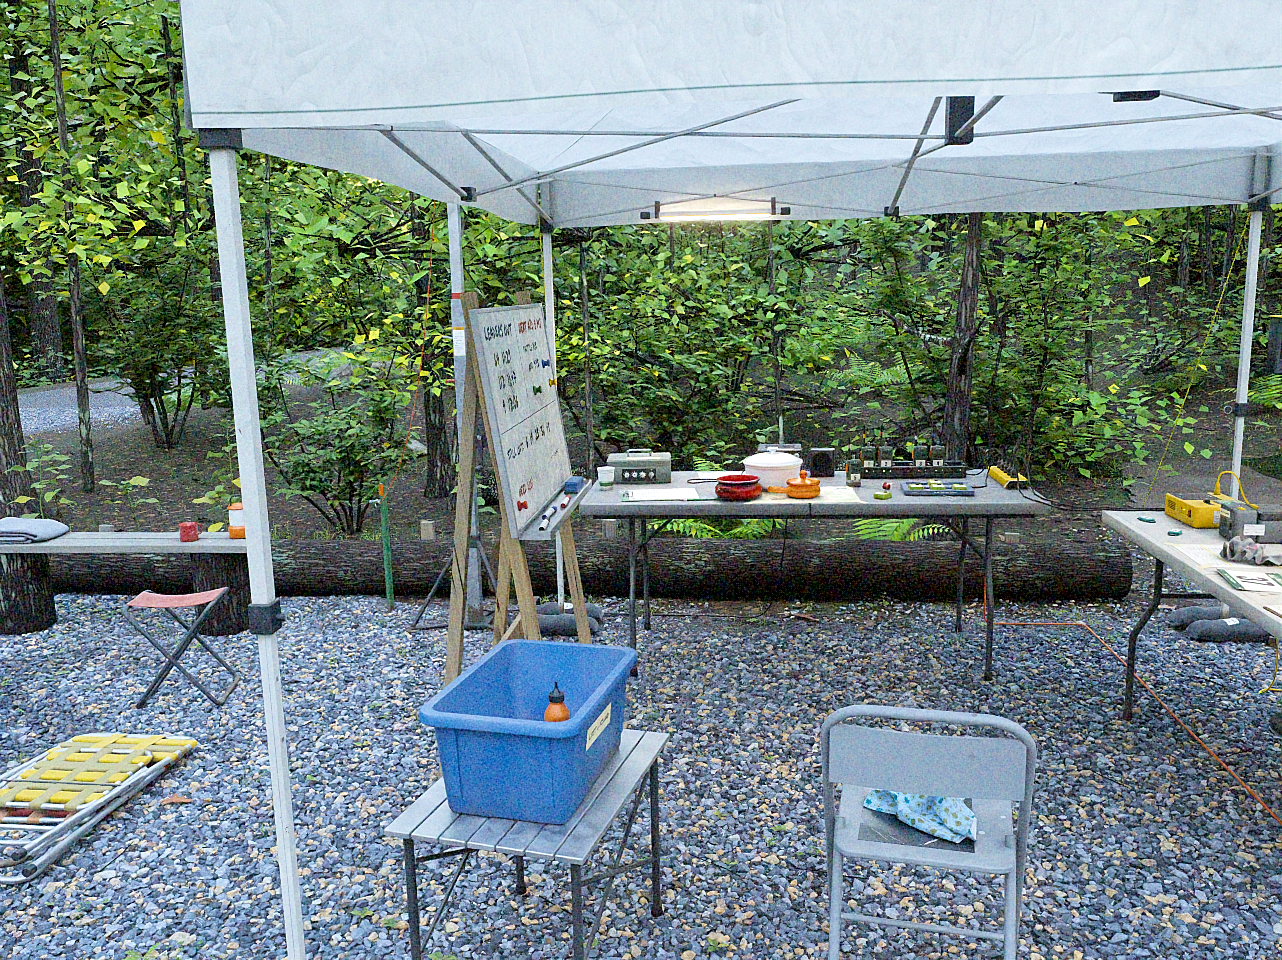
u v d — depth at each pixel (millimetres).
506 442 2942
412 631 5042
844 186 4609
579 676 2617
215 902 2831
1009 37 1612
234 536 5086
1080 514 7095
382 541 5695
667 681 4355
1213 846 3001
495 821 2249
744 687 4251
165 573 5689
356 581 5611
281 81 1740
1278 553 3235
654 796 2661
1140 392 8515
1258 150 4381
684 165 4651
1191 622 4799
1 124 25043
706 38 1660
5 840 3079
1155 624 4880
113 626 5274
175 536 5181
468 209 7252
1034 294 7150
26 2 24074
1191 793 3301
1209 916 2677
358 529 7228
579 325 7898
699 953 2580
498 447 2864
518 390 3178
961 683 4265
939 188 4578
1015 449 7238
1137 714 3898
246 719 4074
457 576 3077
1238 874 2853
